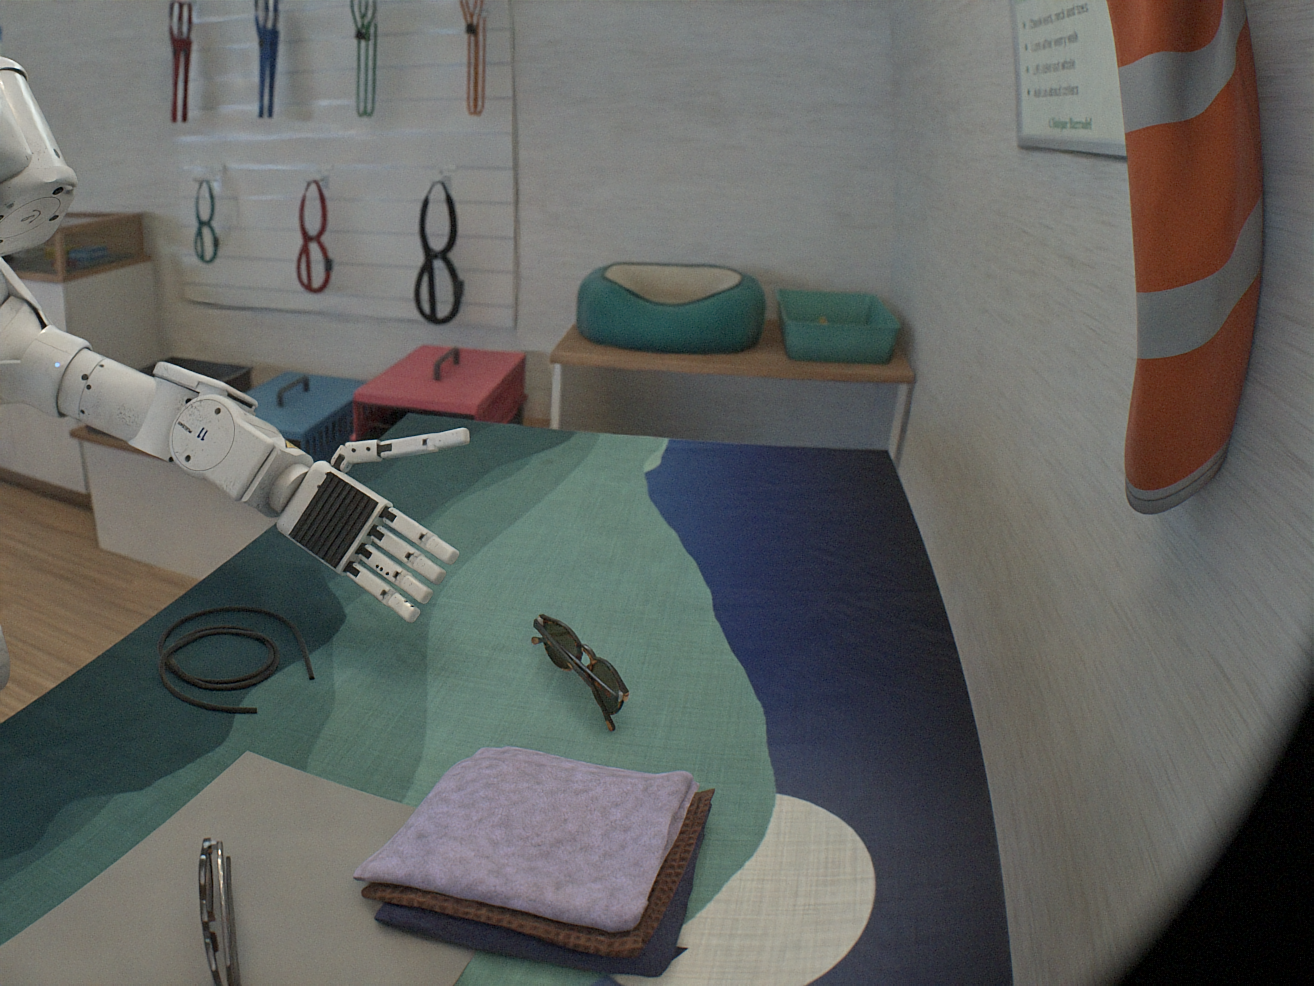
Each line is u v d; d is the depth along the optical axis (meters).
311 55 2.553
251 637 0.732
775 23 1.937
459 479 1.094
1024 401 0.835
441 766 0.536
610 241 2.252
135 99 2.902
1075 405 0.651
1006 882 0.390
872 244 1.900
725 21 2.003
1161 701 0.280
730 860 0.375
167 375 0.831
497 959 0.331
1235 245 0.263
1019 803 0.461
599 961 0.301
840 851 0.344
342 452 0.755
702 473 1.039
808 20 1.891
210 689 0.645
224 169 2.751
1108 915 0.190
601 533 0.905
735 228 2.084
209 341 2.913
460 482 1.084
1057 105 0.726
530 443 1.208
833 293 1.928
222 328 2.879
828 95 1.901
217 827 0.465
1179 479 0.311
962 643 0.862
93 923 0.356
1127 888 0.189
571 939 0.314
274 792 0.507
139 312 2.915
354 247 2.589
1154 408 0.331
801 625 0.644
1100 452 0.558
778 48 1.947
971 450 1.050
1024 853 0.389
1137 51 0.327
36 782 0.498
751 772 0.462
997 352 0.982
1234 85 0.241
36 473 2.777
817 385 2.023
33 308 0.917
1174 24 0.285
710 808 0.432
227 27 2.670
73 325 2.609
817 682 0.550
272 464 0.735
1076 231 0.687
